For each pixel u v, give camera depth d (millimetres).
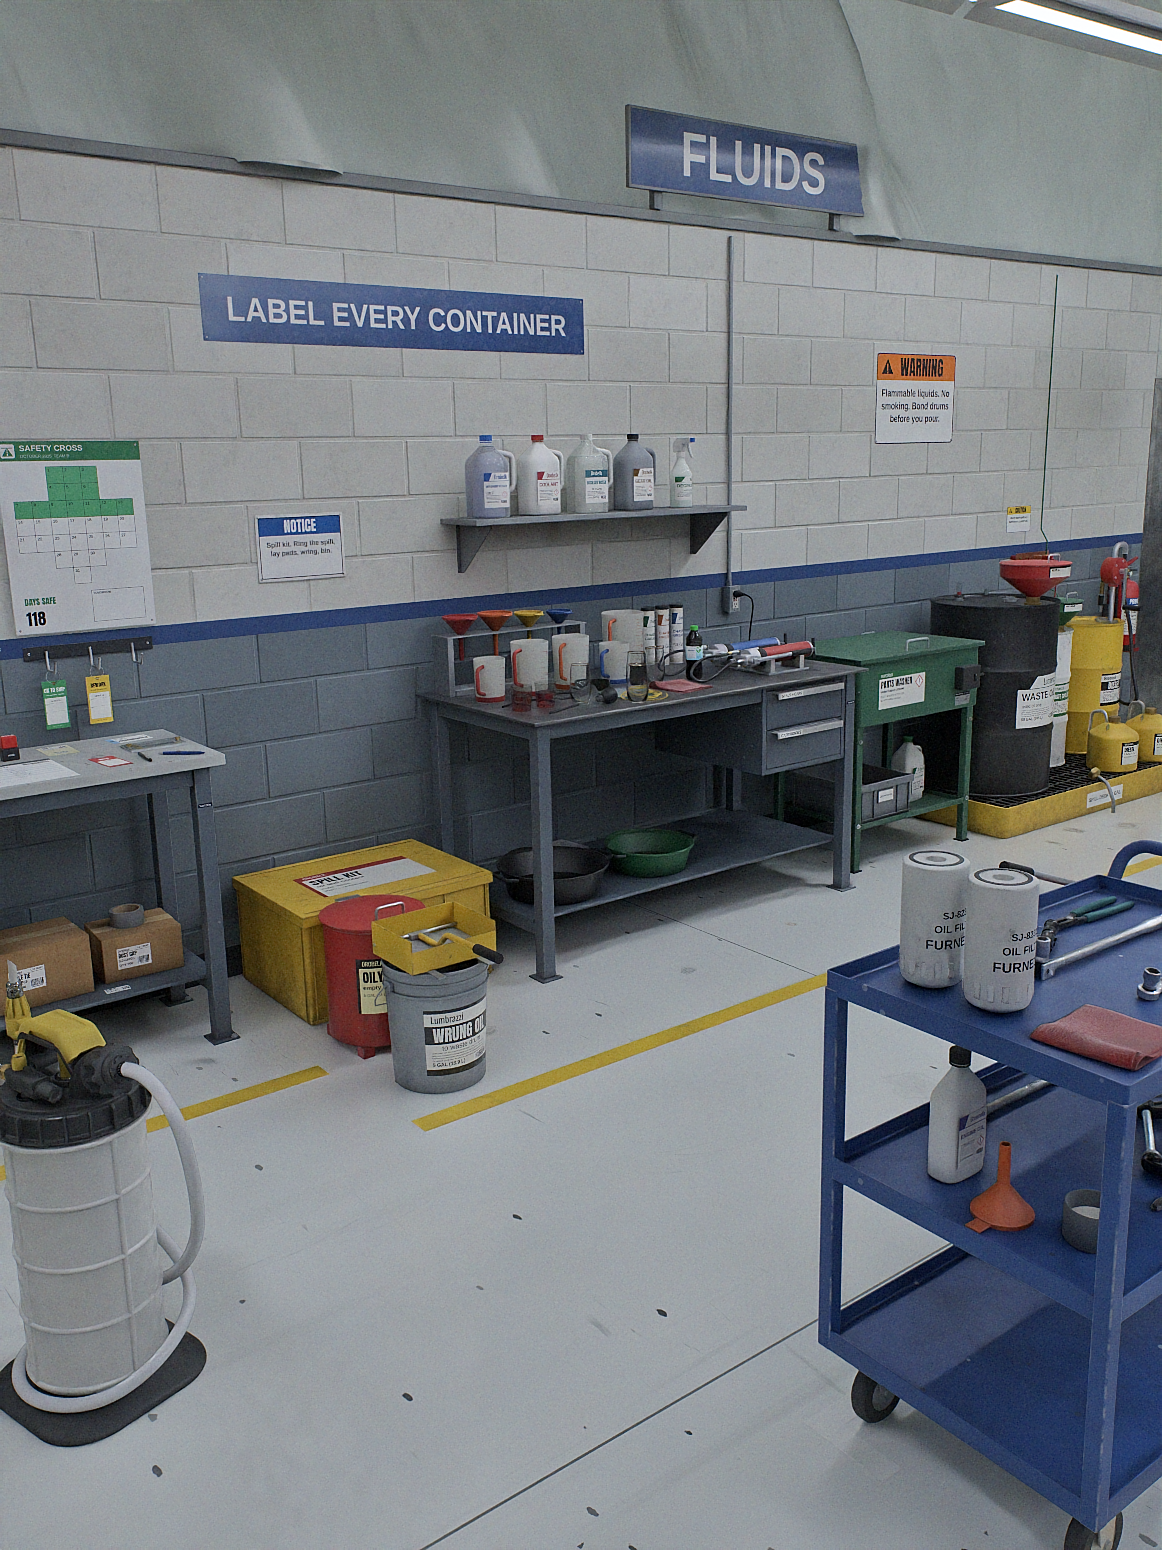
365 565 4654
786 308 5652
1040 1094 2579
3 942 3895
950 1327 2431
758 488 5731
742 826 5588
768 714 4959
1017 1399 2248
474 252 4707
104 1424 2463
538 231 4851
